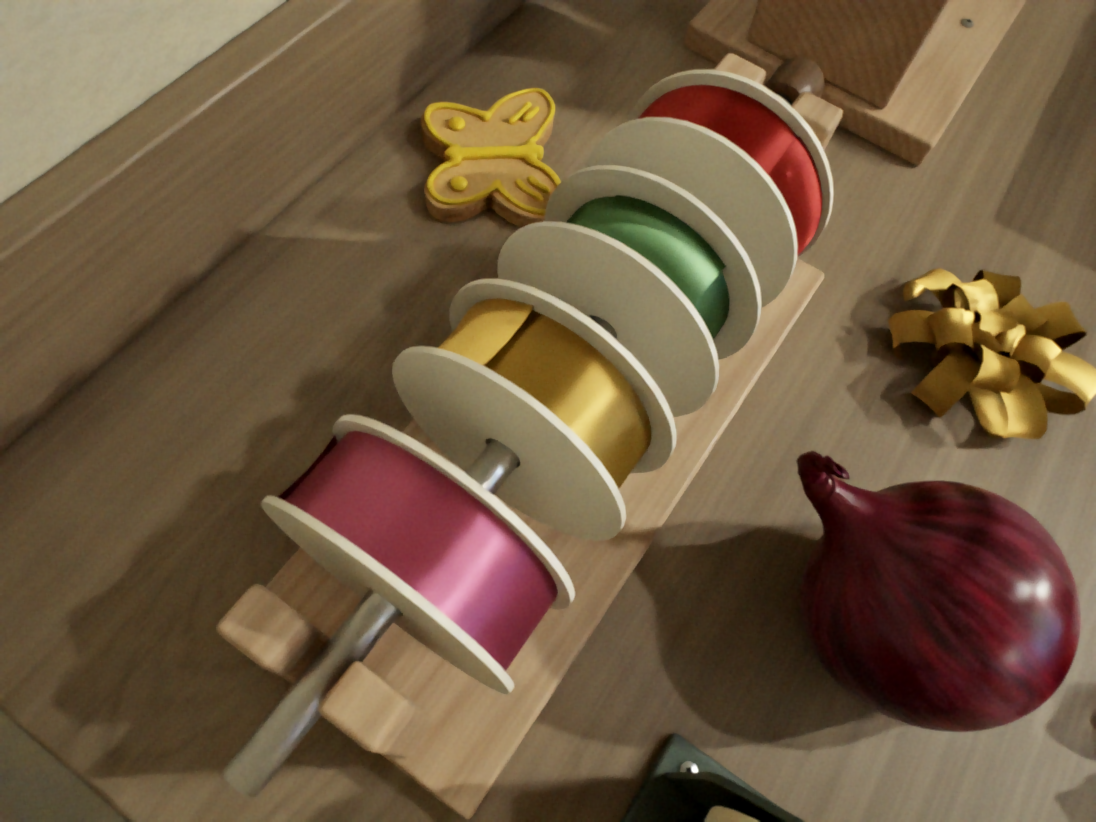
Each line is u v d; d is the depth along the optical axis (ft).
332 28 0.979
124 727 0.794
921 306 1.117
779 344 1.025
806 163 0.772
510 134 1.158
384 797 0.784
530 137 1.158
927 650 0.676
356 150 1.163
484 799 0.790
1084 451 1.030
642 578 0.906
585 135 1.214
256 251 1.068
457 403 0.674
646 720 0.837
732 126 0.746
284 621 0.573
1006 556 0.678
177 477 0.916
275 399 0.971
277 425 0.955
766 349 1.015
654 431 0.689
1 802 1.475
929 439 1.020
